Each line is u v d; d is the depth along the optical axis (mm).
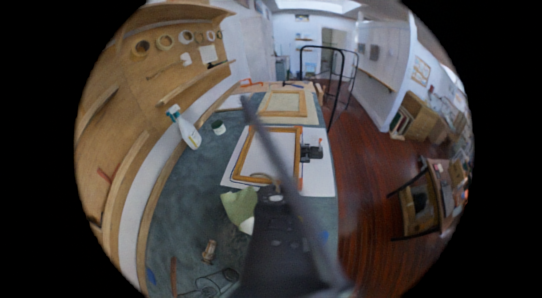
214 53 684
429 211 425
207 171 474
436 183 282
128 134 247
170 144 516
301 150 469
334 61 3821
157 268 137
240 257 252
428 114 890
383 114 1558
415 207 564
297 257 61
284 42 2835
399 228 656
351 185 1173
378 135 1631
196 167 492
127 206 207
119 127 194
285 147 515
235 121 695
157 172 426
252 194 393
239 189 412
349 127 1810
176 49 355
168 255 209
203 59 599
